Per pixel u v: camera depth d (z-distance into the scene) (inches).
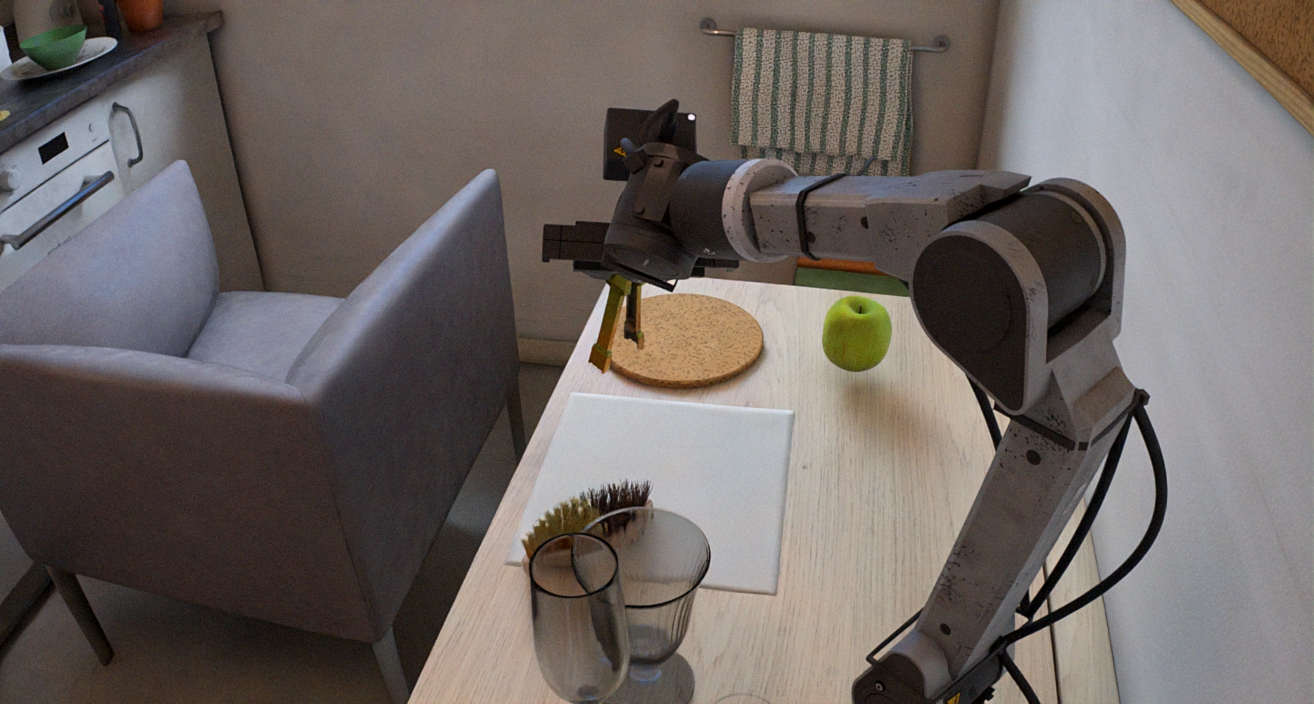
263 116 84.78
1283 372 19.51
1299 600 17.44
